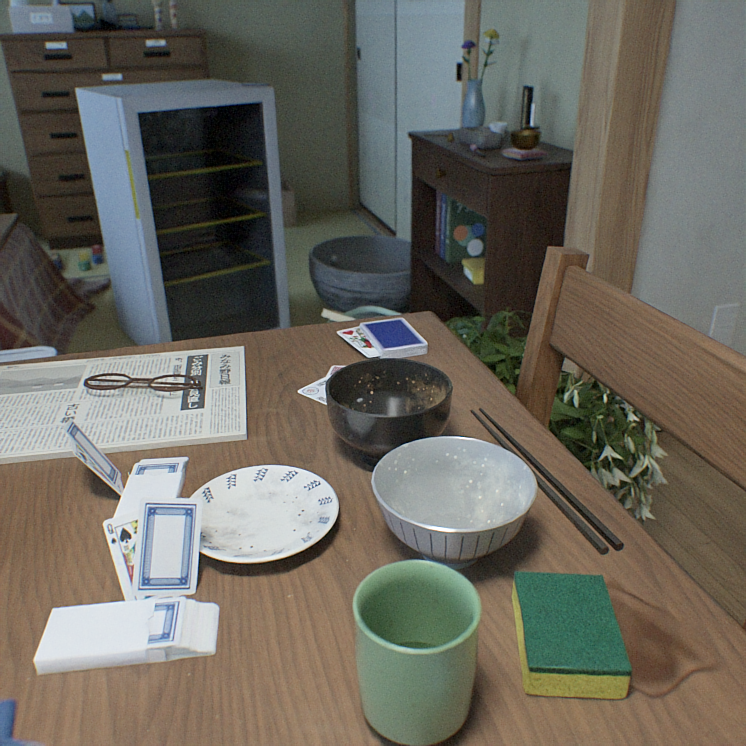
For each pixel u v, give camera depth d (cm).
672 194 170.8
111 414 71.1
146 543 48.9
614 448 120.8
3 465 64.5
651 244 175.2
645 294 181.1
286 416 71.6
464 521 54.5
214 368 80.0
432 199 238.4
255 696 42.2
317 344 87.1
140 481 59.8
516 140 180.2
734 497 174.6
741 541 160.2
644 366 63.6
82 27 354.5
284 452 65.7
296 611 48.2
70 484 61.7
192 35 341.3
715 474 183.3
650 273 178.8
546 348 78.5
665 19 150.9
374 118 385.8
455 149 197.7
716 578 149.9
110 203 237.1
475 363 81.8
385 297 261.5
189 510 50.2
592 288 70.3
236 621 47.5
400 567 40.1
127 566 48.4
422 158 221.5
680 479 181.6
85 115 233.0
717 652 44.6
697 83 160.3
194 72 348.5
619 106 156.5
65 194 356.4
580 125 168.6
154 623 45.9
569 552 53.0
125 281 248.0
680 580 50.2
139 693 42.5
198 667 44.2
